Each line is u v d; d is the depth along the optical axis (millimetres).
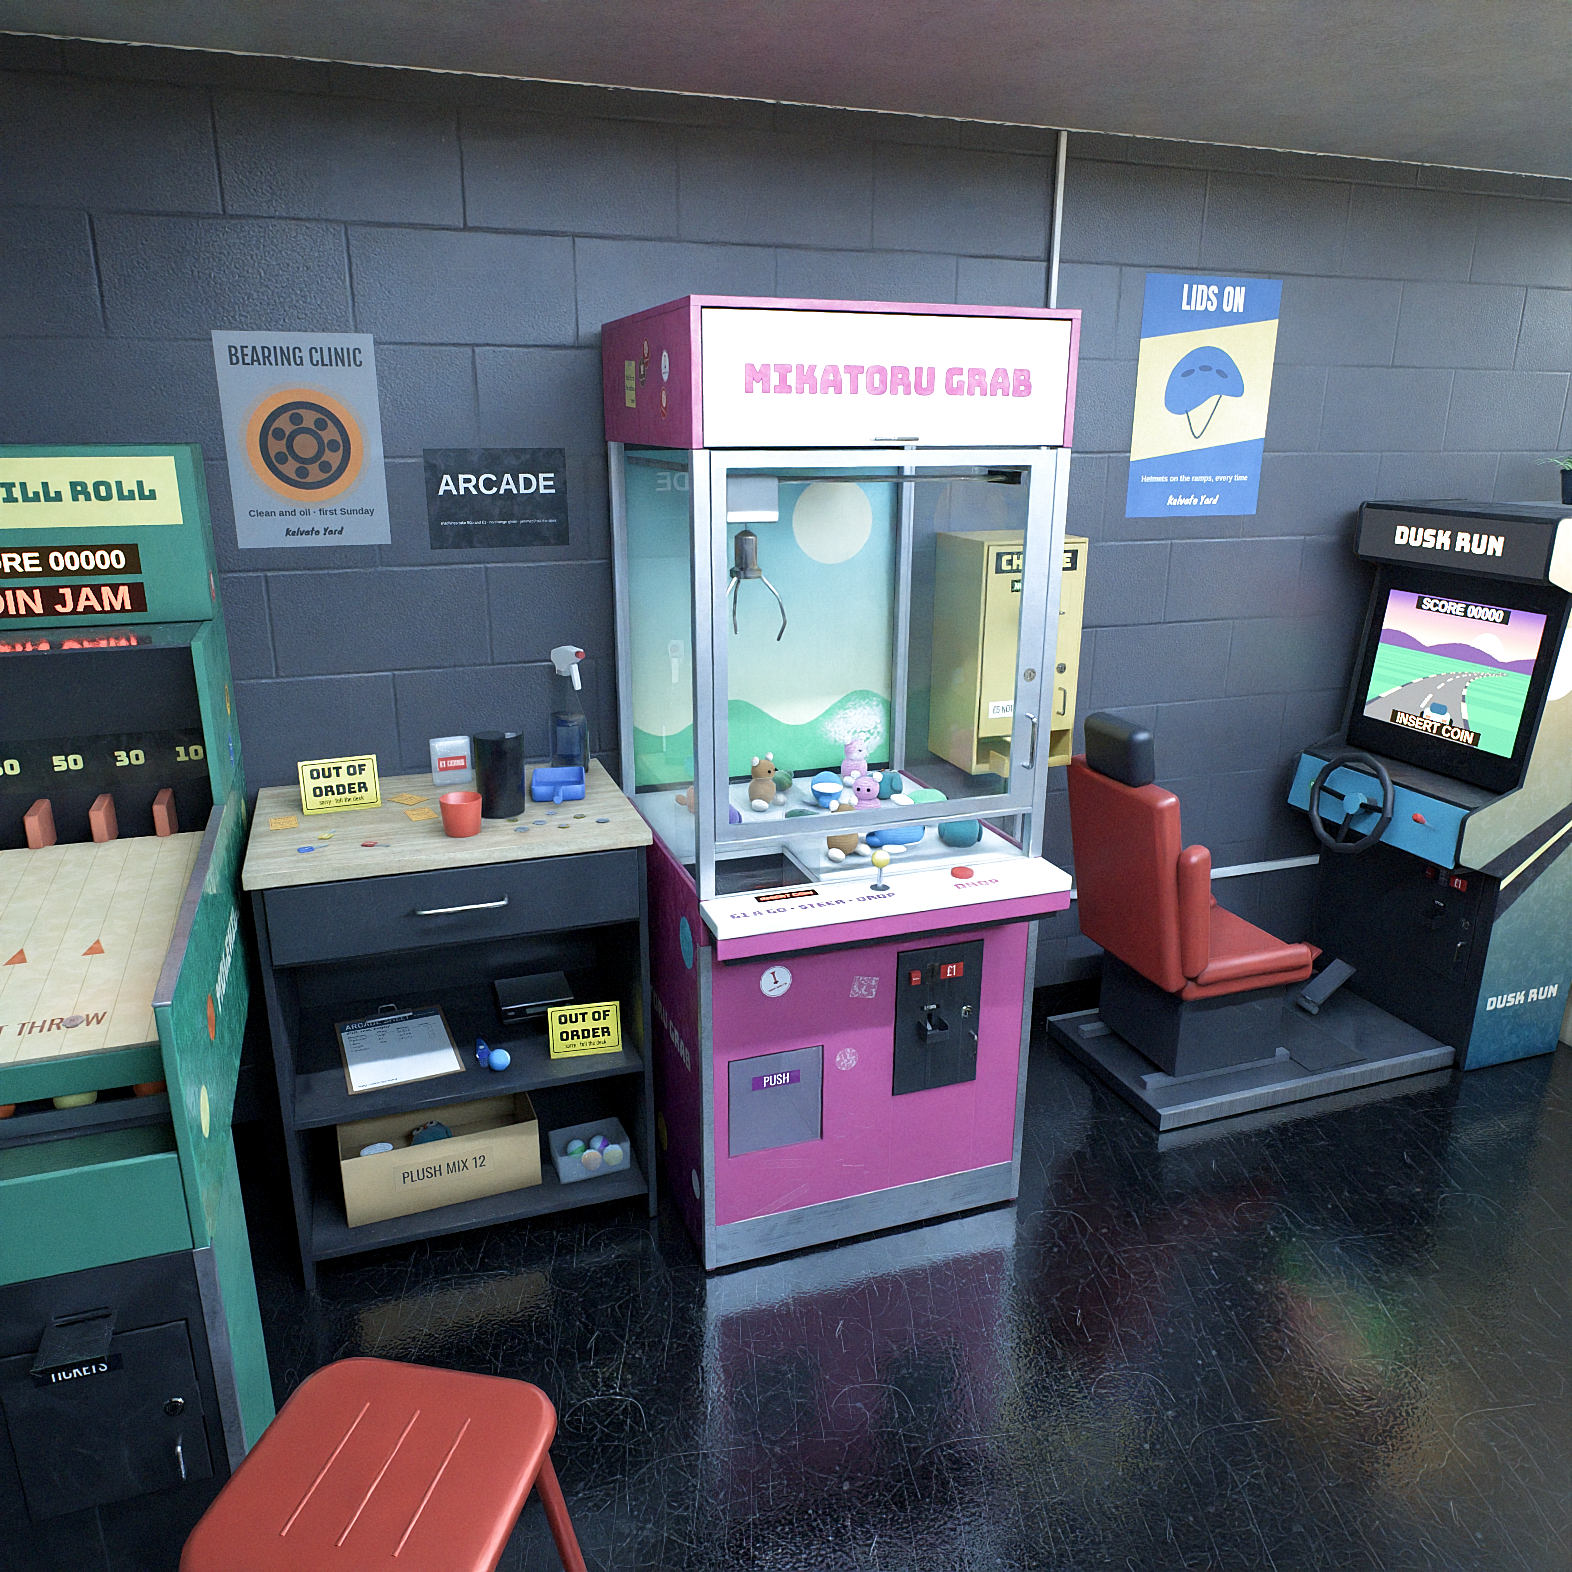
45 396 2268
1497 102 2531
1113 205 2881
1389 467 3379
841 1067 2409
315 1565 1144
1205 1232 2570
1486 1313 2337
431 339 2465
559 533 2660
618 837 2312
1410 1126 2958
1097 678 3249
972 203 2764
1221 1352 2239
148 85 2187
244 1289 1779
